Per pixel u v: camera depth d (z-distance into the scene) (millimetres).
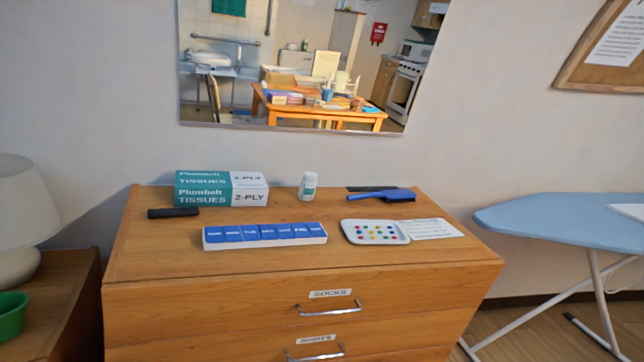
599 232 1167
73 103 939
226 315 828
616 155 1521
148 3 861
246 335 884
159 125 1016
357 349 1033
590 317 2032
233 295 798
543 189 1537
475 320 1873
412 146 1257
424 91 1150
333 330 957
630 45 1219
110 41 884
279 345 937
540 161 1442
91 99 942
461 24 1060
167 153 1066
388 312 970
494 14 1068
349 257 895
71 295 986
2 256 935
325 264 857
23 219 866
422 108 1183
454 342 1137
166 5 870
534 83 1232
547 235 1111
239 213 1010
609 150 1496
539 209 1264
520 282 1892
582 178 1554
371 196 1167
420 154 1285
